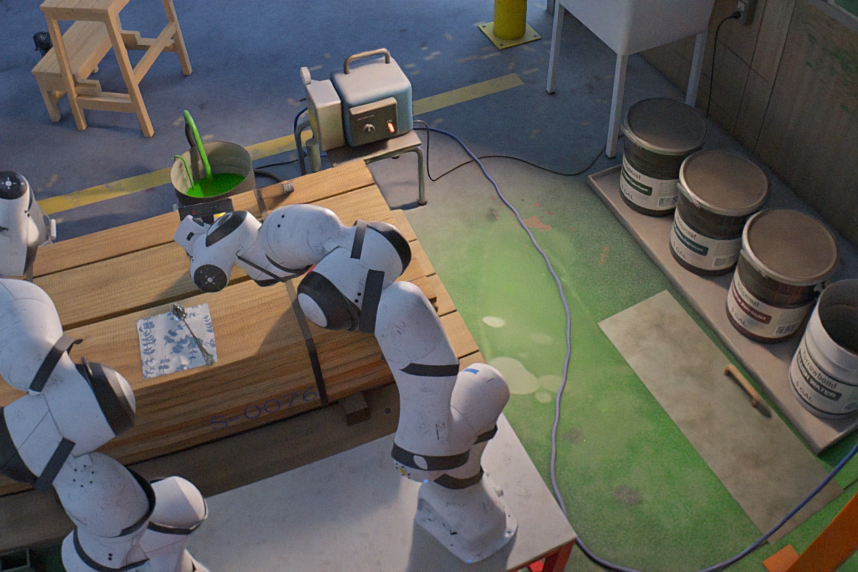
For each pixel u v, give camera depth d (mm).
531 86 3552
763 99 2924
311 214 1250
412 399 1173
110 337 1632
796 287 2072
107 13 2982
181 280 1780
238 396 1643
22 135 3371
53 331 949
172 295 1740
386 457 1507
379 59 2808
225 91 3620
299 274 1390
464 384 1252
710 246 2433
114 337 1632
